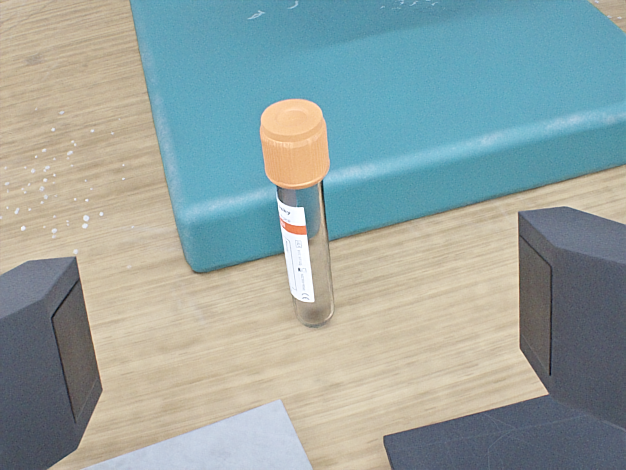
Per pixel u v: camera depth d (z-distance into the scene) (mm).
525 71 297
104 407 235
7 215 305
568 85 289
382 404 230
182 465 215
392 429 223
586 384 113
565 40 313
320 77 304
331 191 262
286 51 320
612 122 278
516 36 317
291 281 237
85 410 125
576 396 115
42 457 112
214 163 270
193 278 273
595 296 108
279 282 268
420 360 240
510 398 227
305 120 200
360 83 298
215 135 281
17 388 108
